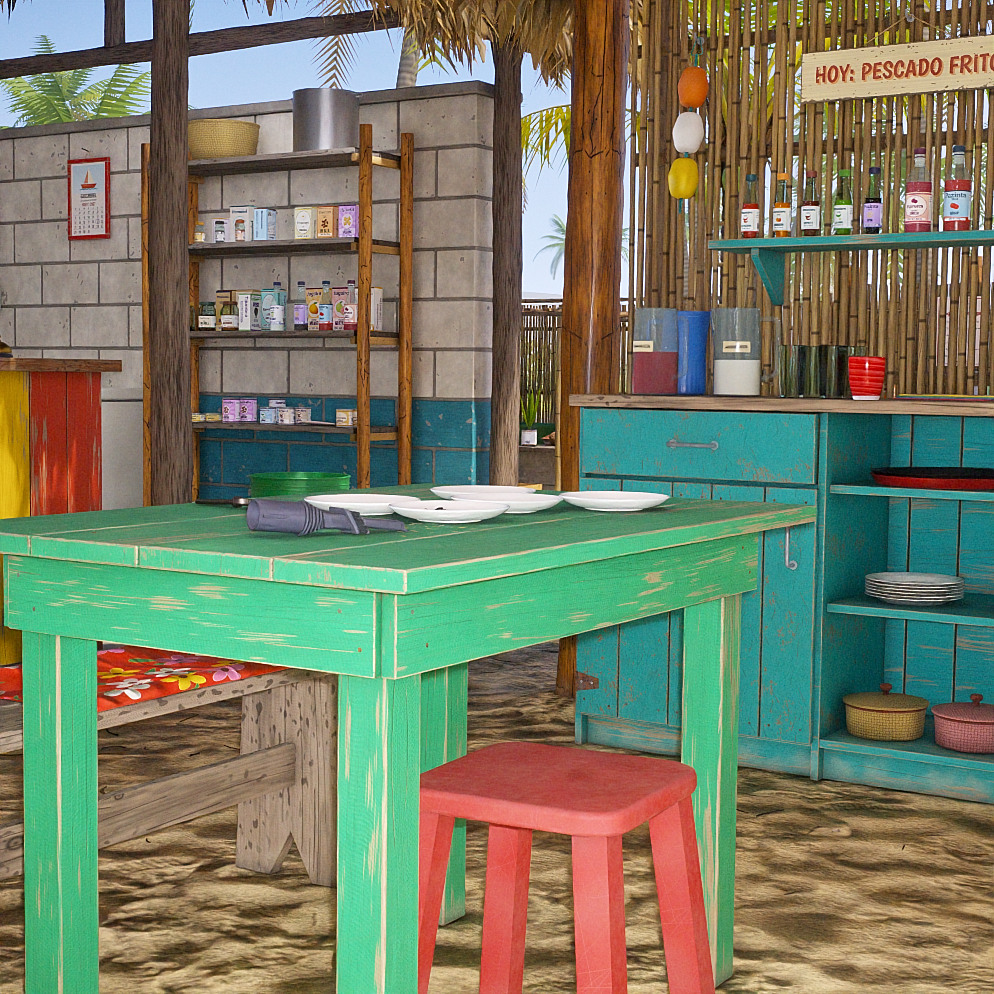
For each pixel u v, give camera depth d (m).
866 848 3.347
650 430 4.054
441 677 2.807
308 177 7.289
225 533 2.018
